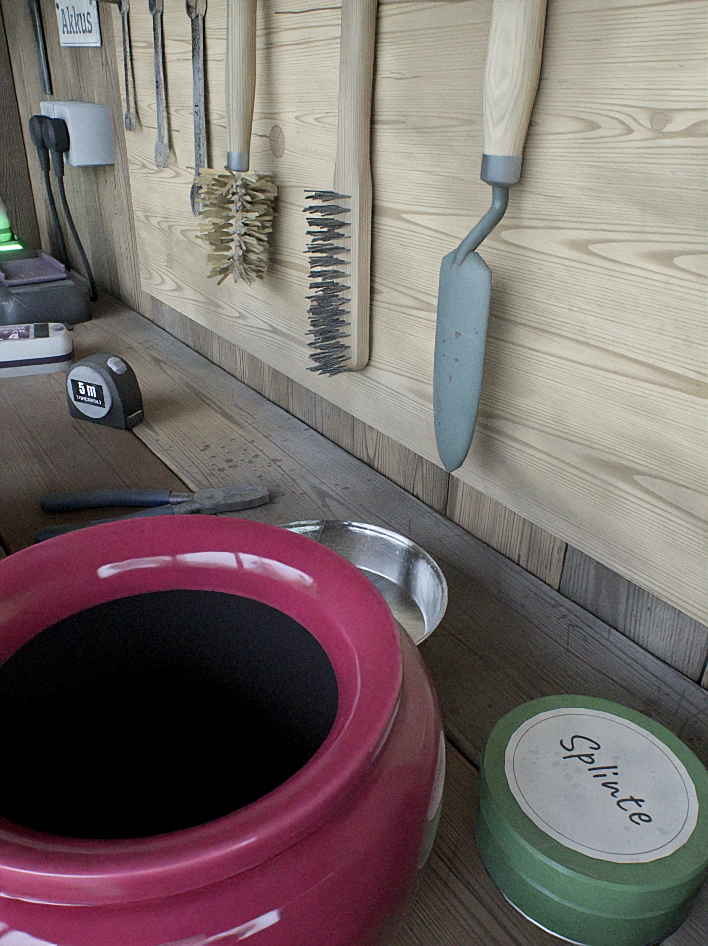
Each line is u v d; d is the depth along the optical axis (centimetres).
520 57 40.1
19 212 141.5
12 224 141.7
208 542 31.5
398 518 61.5
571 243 43.3
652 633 48.4
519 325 48.1
